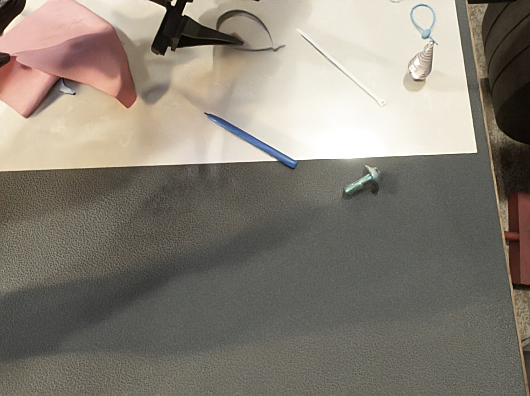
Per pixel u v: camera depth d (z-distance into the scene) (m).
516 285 1.288
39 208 0.551
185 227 0.542
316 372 0.493
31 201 0.554
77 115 0.585
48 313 0.515
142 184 0.558
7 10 0.411
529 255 1.239
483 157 0.562
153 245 0.536
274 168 0.562
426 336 0.502
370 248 0.531
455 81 0.591
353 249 0.531
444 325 0.505
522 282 1.218
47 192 0.557
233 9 0.622
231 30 0.619
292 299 0.515
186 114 0.583
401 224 0.539
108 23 0.615
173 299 0.517
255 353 0.499
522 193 1.290
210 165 0.564
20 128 0.581
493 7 1.001
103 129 0.579
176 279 0.524
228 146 0.570
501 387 0.485
